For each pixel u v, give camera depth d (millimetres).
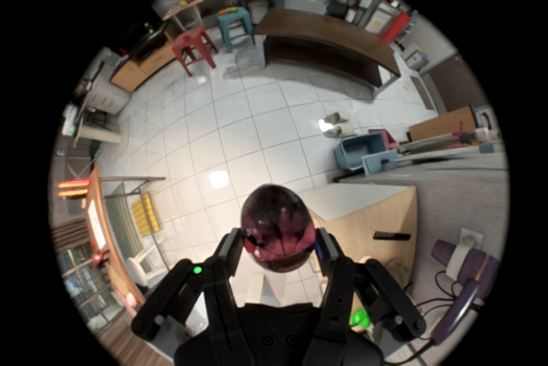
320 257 95
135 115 924
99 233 329
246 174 1043
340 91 975
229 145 1016
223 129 1000
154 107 935
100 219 321
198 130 993
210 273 63
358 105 990
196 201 1057
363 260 312
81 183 223
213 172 1036
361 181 678
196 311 1200
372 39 489
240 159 1030
